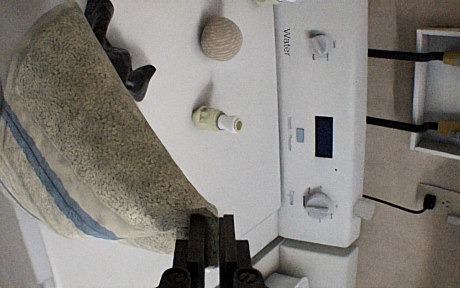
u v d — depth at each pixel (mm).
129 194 210
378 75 974
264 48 815
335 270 982
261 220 918
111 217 217
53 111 227
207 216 204
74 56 228
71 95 223
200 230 193
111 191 213
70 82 224
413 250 1047
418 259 1043
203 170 746
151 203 207
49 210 248
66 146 225
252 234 938
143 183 209
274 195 939
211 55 656
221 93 744
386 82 965
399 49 916
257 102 829
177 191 207
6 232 641
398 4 883
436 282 1023
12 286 769
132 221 213
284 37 840
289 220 990
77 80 225
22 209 407
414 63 902
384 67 956
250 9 762
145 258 678
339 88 826
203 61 696
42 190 248
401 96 949
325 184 915
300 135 897
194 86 691
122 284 649
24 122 245
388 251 1103
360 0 770
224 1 706
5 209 594
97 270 607
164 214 206
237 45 649
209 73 712
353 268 1000
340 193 906
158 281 710
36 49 229
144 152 215
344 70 809
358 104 840
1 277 832
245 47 771
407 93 936
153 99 631
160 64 629
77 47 231
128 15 569
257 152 859
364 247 1156
